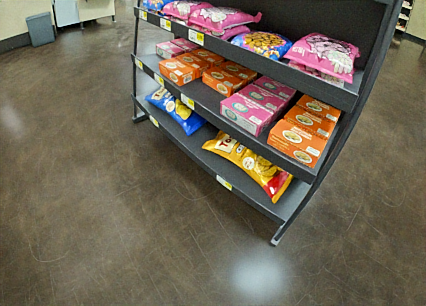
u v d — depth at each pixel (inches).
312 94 14.87
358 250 19.11
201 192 26.89
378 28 18.43
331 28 21.68
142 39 77.61
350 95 13.00
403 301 10.49
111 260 14.58
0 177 15.84
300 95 26.98
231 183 21.77
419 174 30.72
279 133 19.15
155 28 91.82
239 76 28.68
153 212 22.38
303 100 24.83
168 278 14.80
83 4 78.78
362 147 38.43
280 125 20.23
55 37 69.56
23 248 9.84
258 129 20.13
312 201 27.07
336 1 20.33
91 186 22.84
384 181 30.11
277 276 16.67
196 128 29.97
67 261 11.85
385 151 37.30
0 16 44.19
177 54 33.17
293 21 24.31
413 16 173.07
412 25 176.53
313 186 16.49
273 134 19.08
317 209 25.76
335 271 16.77
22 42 56.27
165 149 33.08
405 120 48.11
